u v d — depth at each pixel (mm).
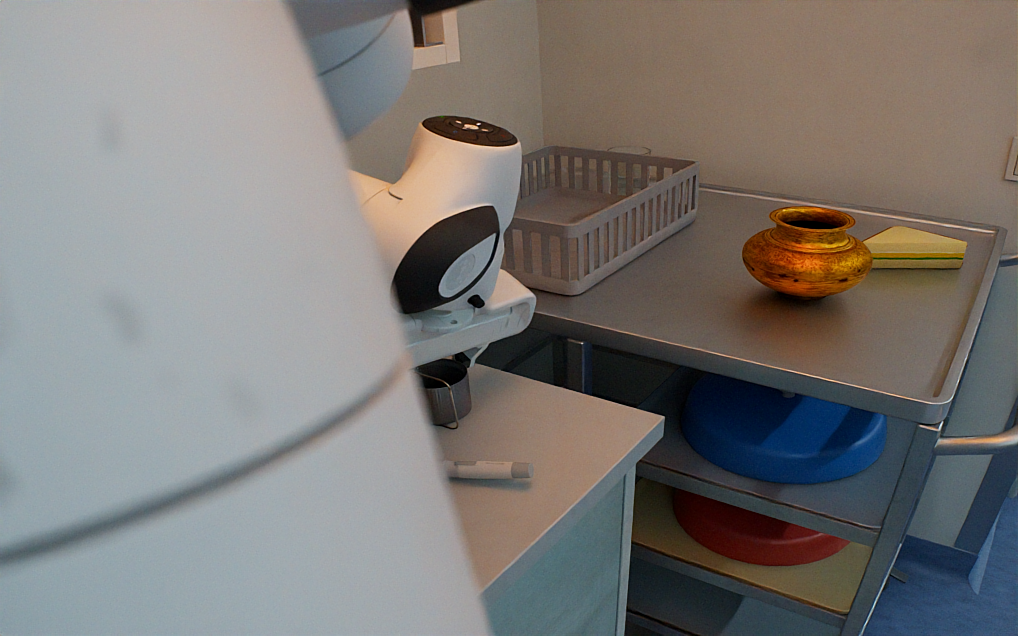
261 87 78
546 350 1824
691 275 989
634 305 914
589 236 922
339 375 82
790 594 930
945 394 677
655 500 1144
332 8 156
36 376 57
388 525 87
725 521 1021
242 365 71
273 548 72
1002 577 1494
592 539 758
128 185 63
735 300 913
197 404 67
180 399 66
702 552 1032
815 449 897
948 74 1084
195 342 67
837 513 856
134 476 63
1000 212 1137
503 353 1675
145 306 63
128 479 62
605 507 759
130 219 63
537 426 737
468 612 106
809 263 841
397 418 93
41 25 58
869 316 856
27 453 57
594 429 728
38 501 58
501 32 1360
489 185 544
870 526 812
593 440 711
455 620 100
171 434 65
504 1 1340
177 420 65
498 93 1405
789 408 966
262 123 77
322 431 81
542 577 687
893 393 685
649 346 819
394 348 98
